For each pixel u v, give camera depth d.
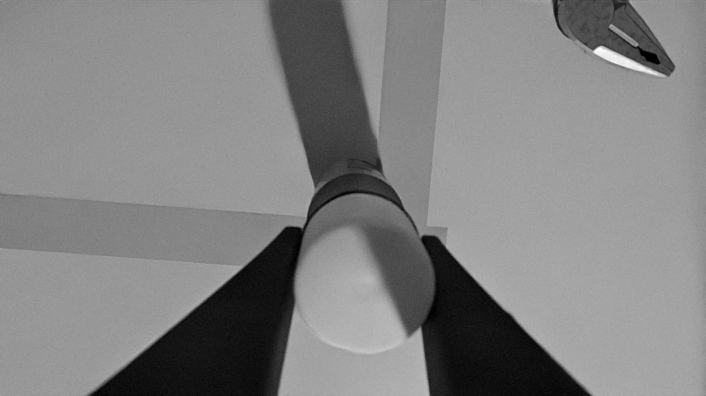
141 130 0.258
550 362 0.094
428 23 0.253
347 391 0.277
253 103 0.257
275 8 0.252
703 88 0.259
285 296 0.109
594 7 0.244
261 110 0.258
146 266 0.267
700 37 0.256
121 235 0.264
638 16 0.255
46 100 0.256
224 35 0.253
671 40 0.256
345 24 0.253
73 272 0.267
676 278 0.271
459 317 0.104
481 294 0.111
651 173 0.264
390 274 0.108
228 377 0.086
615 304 0.273
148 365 0.087
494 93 0.258
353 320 0.109
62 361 0.272
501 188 0.264
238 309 0.102
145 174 0.261
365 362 0.275
